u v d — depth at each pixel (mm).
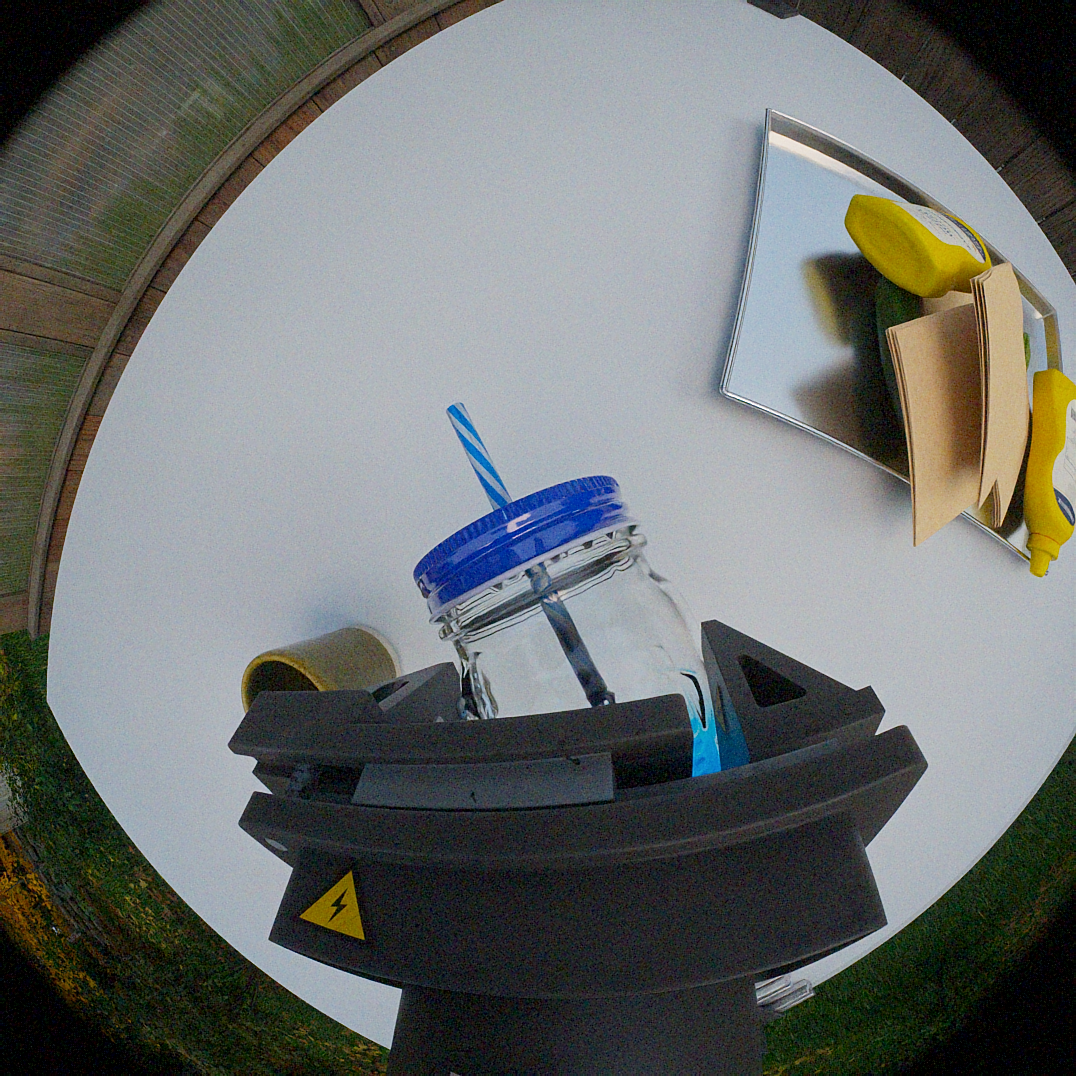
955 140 180
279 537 342
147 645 392
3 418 320
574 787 53
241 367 338
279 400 333
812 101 224
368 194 306
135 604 391
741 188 258
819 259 253
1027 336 182
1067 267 253
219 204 438
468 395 307
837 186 238
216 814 403
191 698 384
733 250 267
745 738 74
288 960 437
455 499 315
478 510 313
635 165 270
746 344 273
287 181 318
